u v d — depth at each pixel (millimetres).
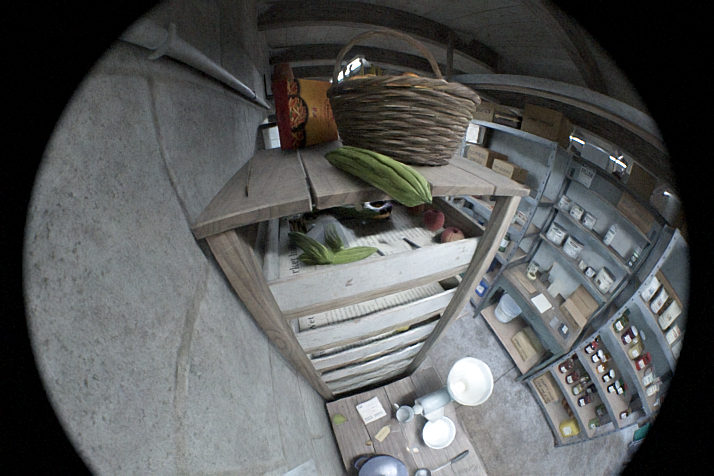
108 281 56
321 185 209
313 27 648
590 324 898
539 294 1305
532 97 545
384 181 166
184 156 154
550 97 397
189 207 175
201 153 198
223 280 251
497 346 1768
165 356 98
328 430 721
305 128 463
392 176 157
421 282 450
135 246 86
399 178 151
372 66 422
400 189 155
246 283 244
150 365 78
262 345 349
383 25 517
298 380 553
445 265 442
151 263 105
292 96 369
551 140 750
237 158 372
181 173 152
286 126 427
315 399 720
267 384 301
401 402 845
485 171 324
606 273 672
